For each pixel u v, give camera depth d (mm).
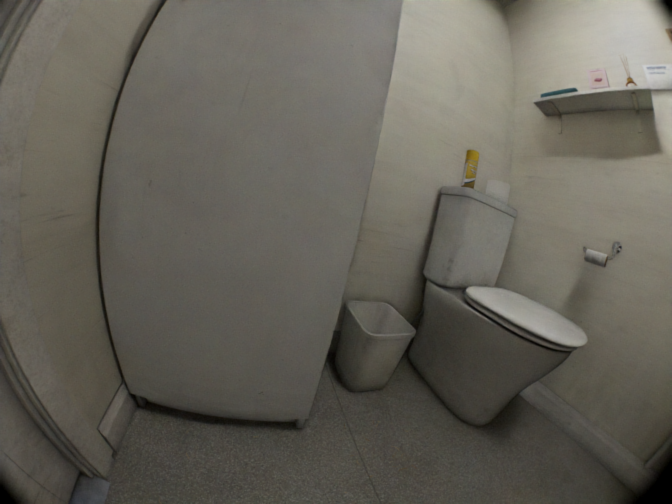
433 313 812
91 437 161
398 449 463
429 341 830
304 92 325
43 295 154
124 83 254
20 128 73
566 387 466
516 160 942
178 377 376
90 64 150
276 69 305
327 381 741
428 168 862
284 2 270
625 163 348
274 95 316
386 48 333
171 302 345
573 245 613
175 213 319
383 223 865
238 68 290
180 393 385
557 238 697
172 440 339
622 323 323
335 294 414
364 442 488
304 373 441
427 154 848
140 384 357
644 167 259
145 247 315
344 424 551
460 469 363
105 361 303
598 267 482
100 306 312
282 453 414
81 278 254
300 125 337
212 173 321
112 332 321
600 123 432
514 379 446
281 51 298
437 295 785
